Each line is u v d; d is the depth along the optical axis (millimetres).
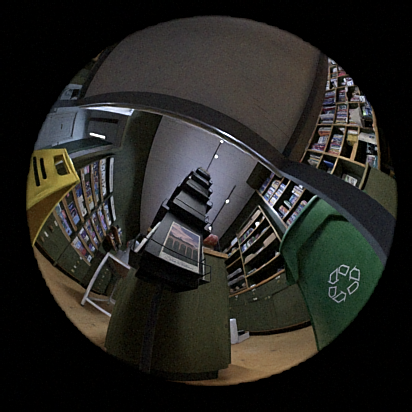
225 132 233
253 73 151
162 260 180
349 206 64
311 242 290
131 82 138
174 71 150
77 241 582
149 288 329
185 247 263
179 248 246
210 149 2564
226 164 2750
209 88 198
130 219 2929
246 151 298
